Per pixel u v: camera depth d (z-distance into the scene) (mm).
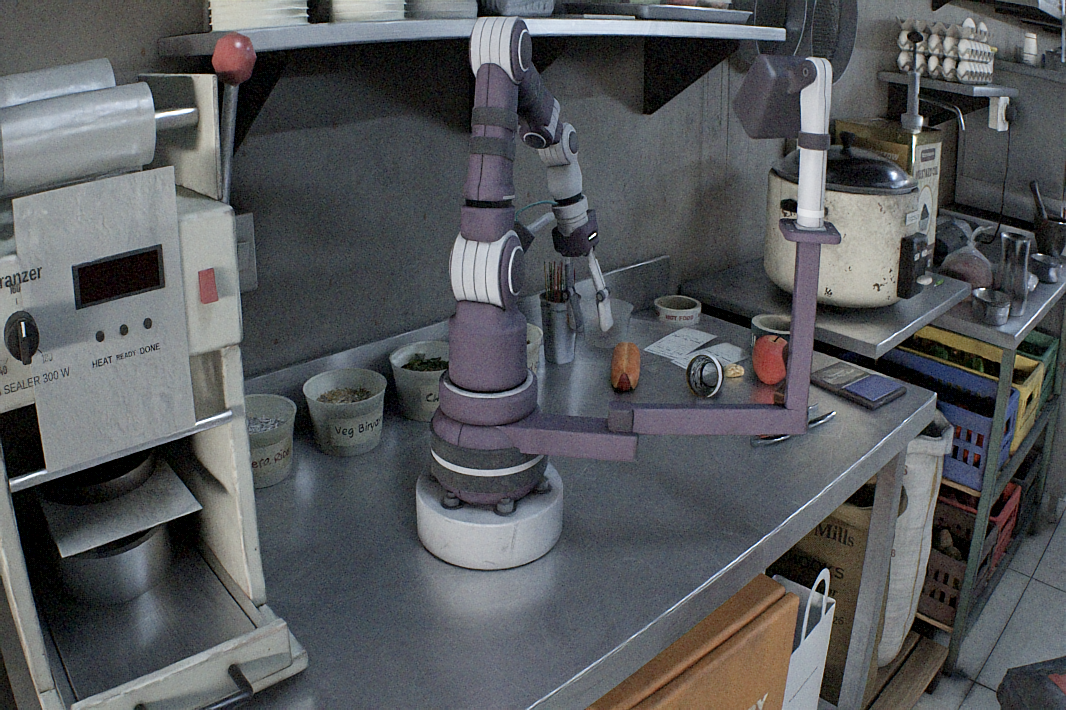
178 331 665
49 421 597
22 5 837
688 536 959
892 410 1253
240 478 741
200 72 1020
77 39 897
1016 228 2572
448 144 1313
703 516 998
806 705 1452
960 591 1988
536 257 1486
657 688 1058
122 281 622
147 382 653
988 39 2217
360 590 867
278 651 689
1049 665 1302
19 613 606
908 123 1999
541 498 938
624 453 879
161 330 654
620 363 1343
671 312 1608
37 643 621
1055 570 2354
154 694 611
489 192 867
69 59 896
